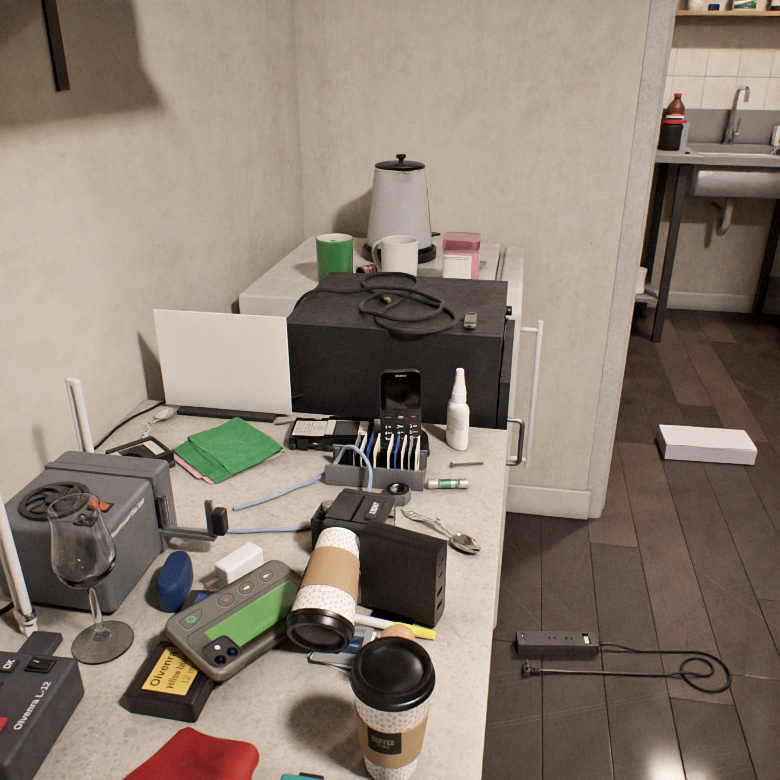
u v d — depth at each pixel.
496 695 1.622
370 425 1.076
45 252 0.926
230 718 0.626
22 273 0.886
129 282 1.134
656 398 3.031
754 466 2.530
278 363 1.103
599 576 1.995
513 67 1.761
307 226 2.018
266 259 1.742
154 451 1.004
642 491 2.384
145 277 1.182
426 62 1.791
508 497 2.250
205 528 0.870
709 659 1.719
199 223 1.365
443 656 0.693
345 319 1.148
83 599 0.728
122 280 1.114
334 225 2.003
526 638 1.739
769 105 3.610
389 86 1.829
